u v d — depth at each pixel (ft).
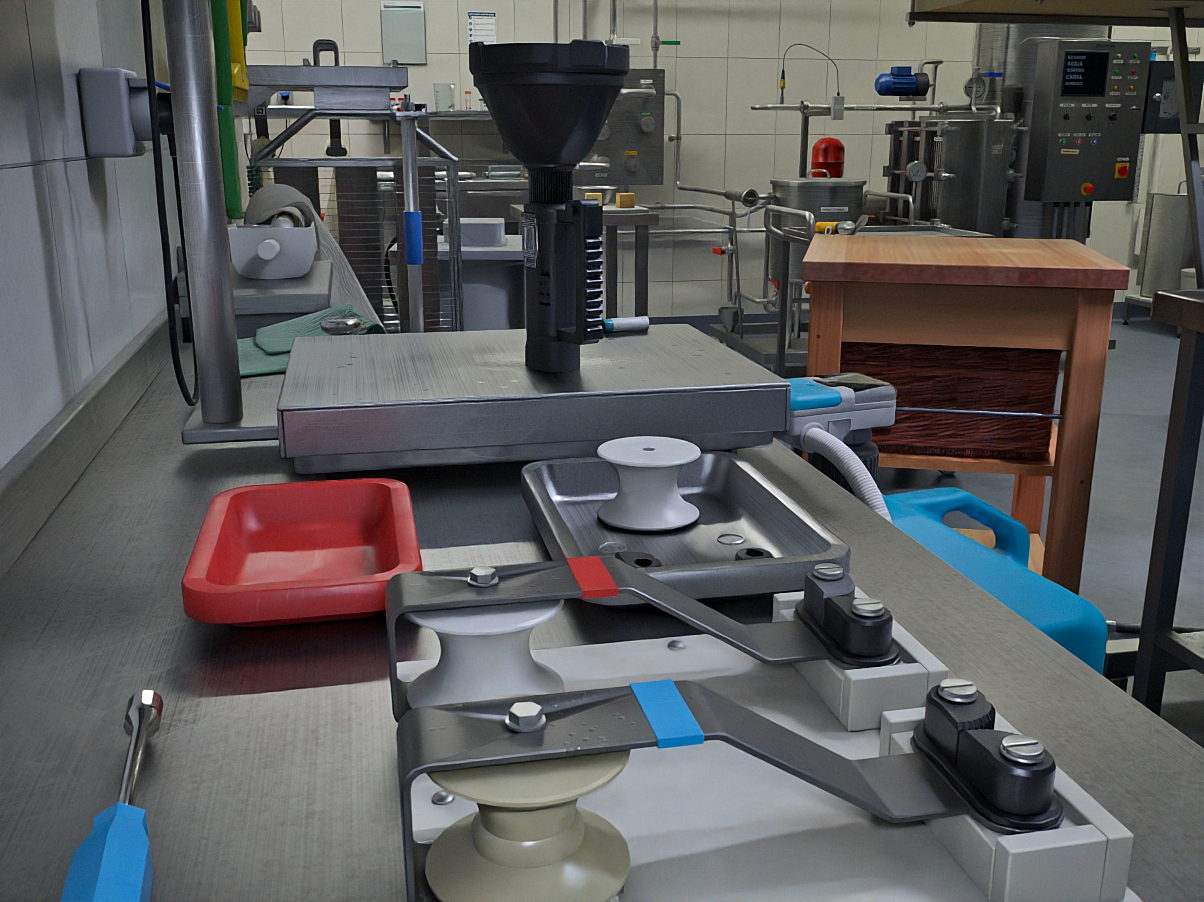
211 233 3.053
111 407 3.415
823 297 7.477
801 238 12.551
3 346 2.607
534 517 2.532
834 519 2.690
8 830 1.493
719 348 3.512
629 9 19.958
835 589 1.840
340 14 18.998
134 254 4.229
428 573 1.722
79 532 2.595
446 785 1.212
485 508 2.764
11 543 2.388
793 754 1.349
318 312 4.981
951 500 5.292
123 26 4.271
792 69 20.841
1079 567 7.598
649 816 1.492
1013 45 18.079
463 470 3.071
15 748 1.691
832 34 20.829
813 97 21.060
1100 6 8.391
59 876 1.402
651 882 1.361
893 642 1.785
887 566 2.402
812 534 2.330
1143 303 22.556
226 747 1.695
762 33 20.556
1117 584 9.932
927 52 21.295
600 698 1.345
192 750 1.686
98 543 2.526
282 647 2.022
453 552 2.477
